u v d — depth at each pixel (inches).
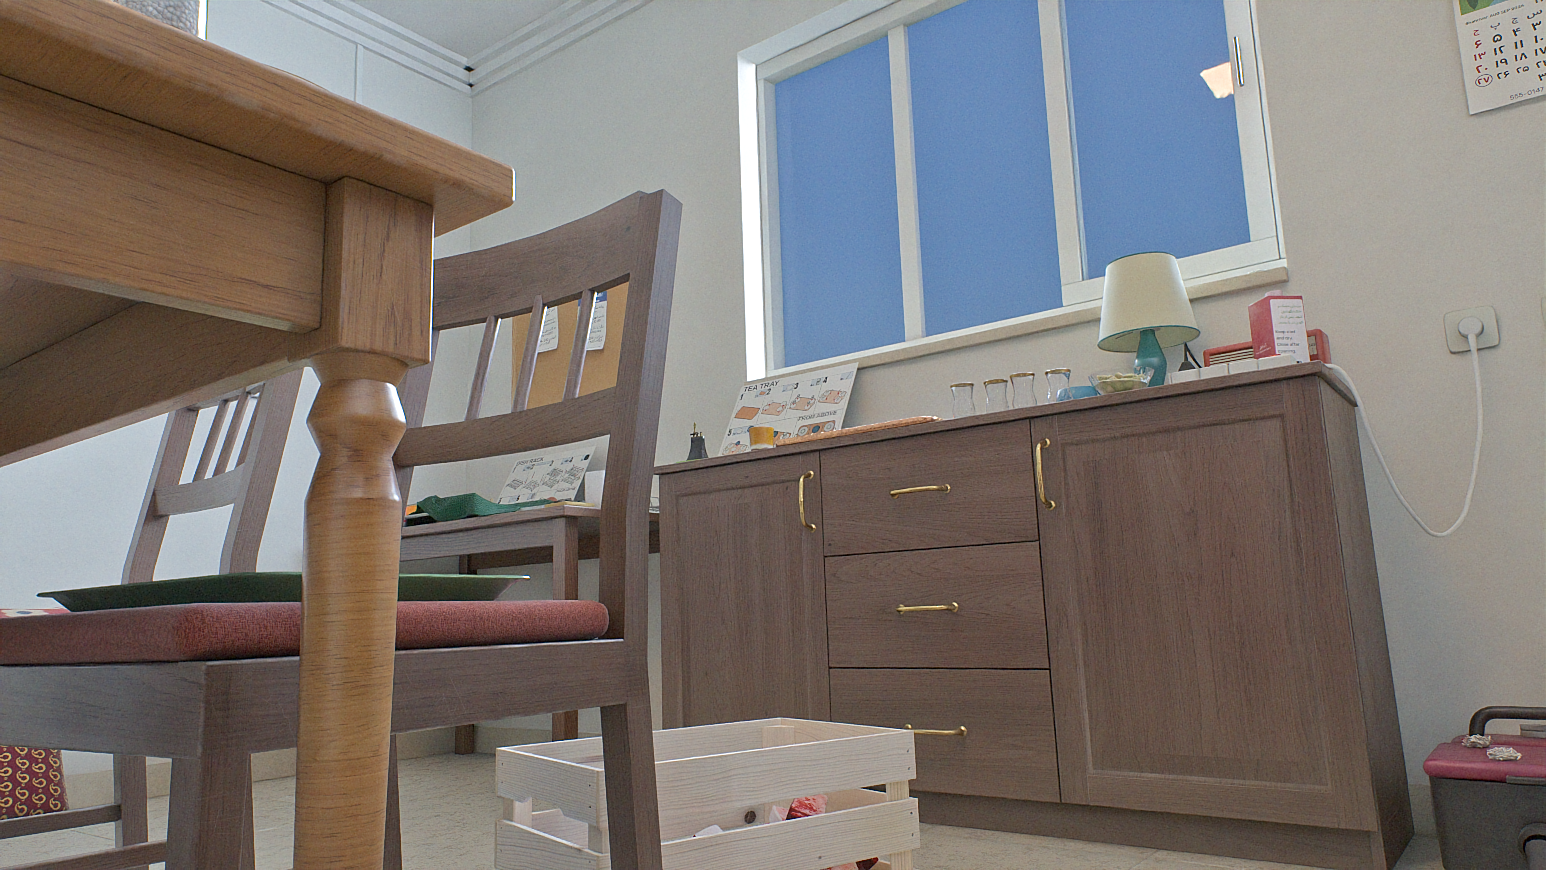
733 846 49.44
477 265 50.25
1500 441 76.34
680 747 62.30
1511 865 58.34
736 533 99.37
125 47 19.76
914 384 107.64
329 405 24.52
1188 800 71.49
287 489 131.80
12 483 108.59
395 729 29.26
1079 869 68.47
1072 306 102.05
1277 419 71.12
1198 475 73.61
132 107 21.48
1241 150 93.98
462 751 141.70
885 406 109.54
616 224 44.90
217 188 23.12
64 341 37.51
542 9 148.69
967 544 84.05
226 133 22.68
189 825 24.58
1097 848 74.26
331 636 23.59
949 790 82.50
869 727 60.00
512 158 156.01
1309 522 68.88
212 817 24.81
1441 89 81.39
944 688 83.81
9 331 36.53
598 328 138.67
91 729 27.70
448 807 100.38
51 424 37.32
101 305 34.01
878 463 90.26
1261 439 71.38
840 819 53.47
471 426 46.93
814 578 93.03
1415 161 81.86
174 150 22.49
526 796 52.23
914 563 86.88
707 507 102.07
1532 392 75.53
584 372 139.41
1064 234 103.57
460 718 31.18
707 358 126.33
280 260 24.06
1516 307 76.73
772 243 128.08
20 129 20.22
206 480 61.72
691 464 103.39
